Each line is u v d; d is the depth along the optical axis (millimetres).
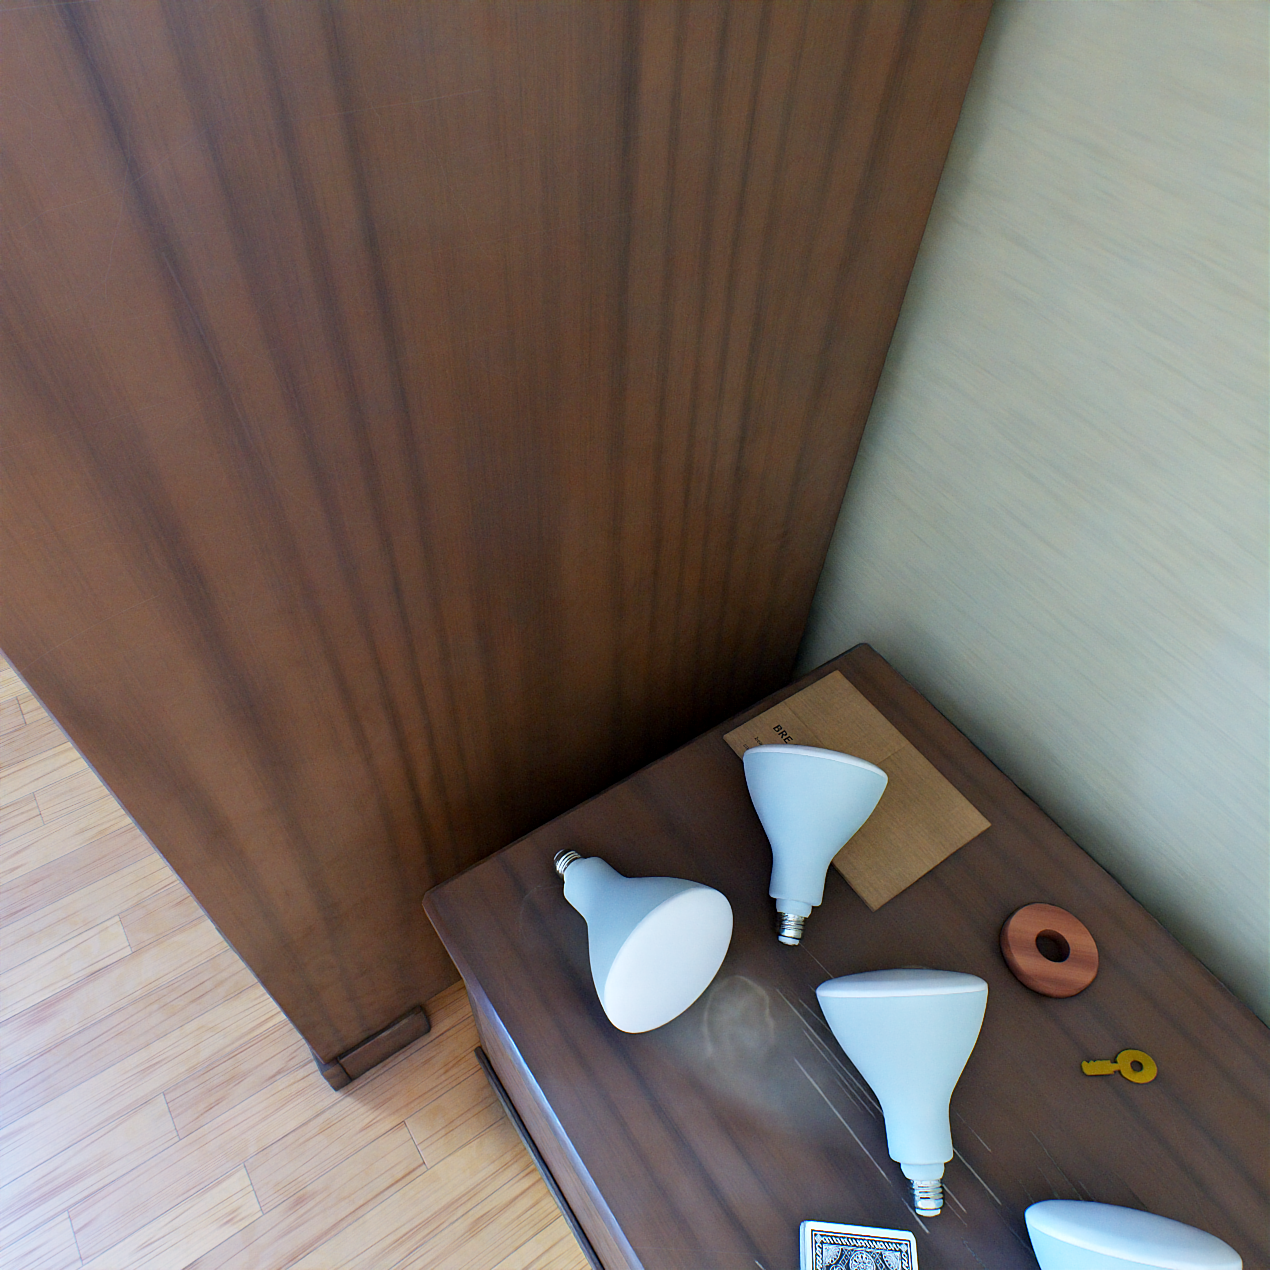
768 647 906
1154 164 509
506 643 646
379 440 465
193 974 1089
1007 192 588
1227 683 605
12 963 1085
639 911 567
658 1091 593
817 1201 560
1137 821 720
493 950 644
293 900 711
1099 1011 641
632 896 584
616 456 579
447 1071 1038
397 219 392
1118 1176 577
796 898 641
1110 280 557
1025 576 709
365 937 823
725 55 431
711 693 901
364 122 358
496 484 534
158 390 382
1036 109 550
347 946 815
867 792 645
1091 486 628
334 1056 965
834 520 806
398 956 890
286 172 354
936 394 706
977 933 671
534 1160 902
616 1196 556
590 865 645
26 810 1206
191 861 605
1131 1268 467
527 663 678
